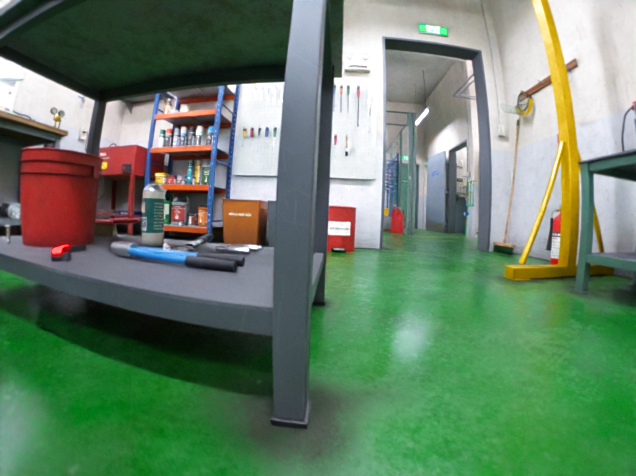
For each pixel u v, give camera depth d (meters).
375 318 0.725
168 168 2.563
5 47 0.410
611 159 0.709
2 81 1.016
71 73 0.694
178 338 0.509
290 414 0.299
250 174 2.504
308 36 0.296
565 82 1.131
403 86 6.952
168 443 0.231
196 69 0.827
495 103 2.401
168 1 0.476
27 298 0.502
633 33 0.811
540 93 1.830
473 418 0.296
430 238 4.056
